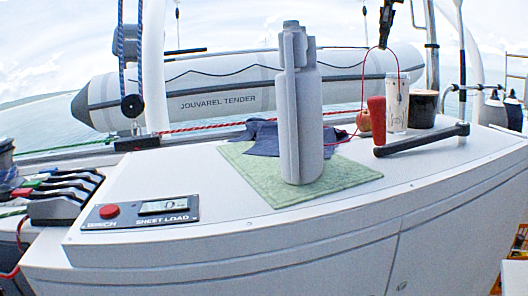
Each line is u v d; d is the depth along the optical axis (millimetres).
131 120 1591
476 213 469
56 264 285
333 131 648
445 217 432
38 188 417
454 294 552
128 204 396
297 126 411
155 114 945
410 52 2197
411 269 443
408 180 423
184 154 657
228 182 480
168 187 468
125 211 373
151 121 949
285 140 426
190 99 1622
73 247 283
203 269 330
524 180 532
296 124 400
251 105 1763
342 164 512
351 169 484
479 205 465
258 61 1718
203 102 1650
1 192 449
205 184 476
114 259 301
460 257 496
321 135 454
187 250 323
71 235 300
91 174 521
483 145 538
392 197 384
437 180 408
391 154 553
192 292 336
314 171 440
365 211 376
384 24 555
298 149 420
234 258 342
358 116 718
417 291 476
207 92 1624
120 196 431
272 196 409
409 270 442
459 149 534
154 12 983
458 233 463
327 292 395
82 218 350
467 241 487
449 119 829
